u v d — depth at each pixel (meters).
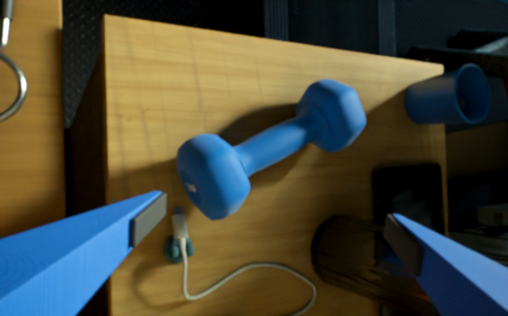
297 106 0.394
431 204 0.498
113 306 0.316
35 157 0.310
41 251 0.078
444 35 1.923
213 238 0.361
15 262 0.072
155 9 1.224
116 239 0.103
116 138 0.321
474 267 0.091
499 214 1.531
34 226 0.308
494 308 0.074
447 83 0.434
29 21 0.310
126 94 0.326
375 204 0.453
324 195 0.425
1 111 0.300
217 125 0.366
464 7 2.008
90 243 0.087
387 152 0.474
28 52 0.309
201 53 0.360
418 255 0.108
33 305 0.067
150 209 0.124
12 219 0.301
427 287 0.104
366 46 1.470
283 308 0.396
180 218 0.337
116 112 0.322
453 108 0.431
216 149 0.297
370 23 1.484
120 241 0.106
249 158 0.326
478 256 0.100
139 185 0.329
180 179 0.333
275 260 0.393
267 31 1.253
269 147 0.335
